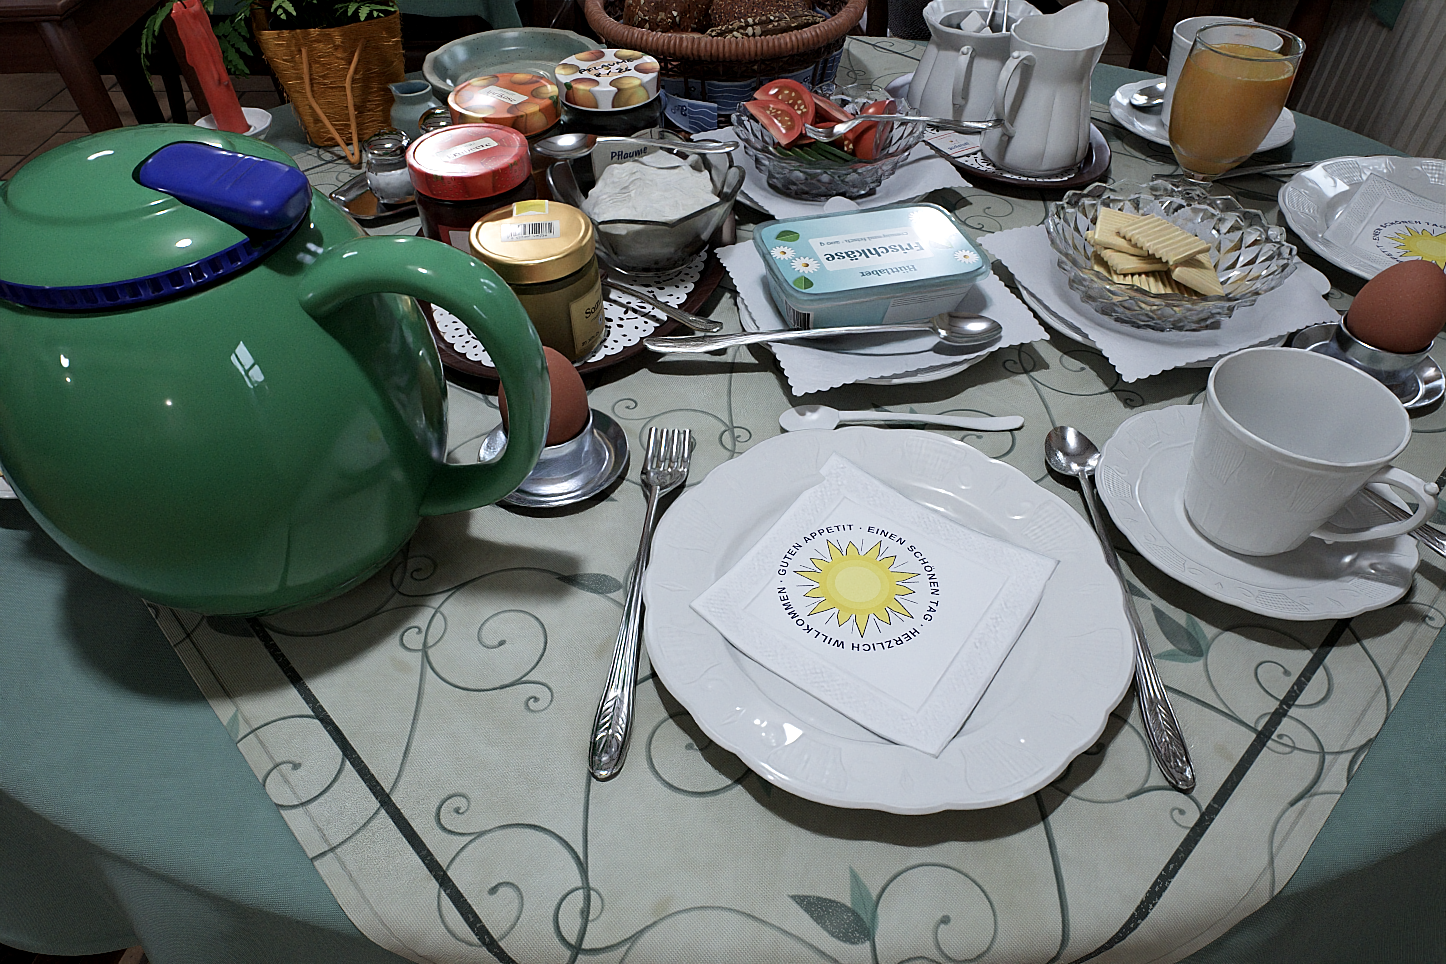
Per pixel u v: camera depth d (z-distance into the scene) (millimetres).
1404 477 372
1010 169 706
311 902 334
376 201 694
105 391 304
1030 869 336
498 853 343
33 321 301
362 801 358
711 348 528
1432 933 450
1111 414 514
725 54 680
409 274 319
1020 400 524
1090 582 407
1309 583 415
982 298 563
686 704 364
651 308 584
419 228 668
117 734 381
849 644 398
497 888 334
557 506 459
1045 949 323
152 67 1809
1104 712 358
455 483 404
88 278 293
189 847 347
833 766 348
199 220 307
